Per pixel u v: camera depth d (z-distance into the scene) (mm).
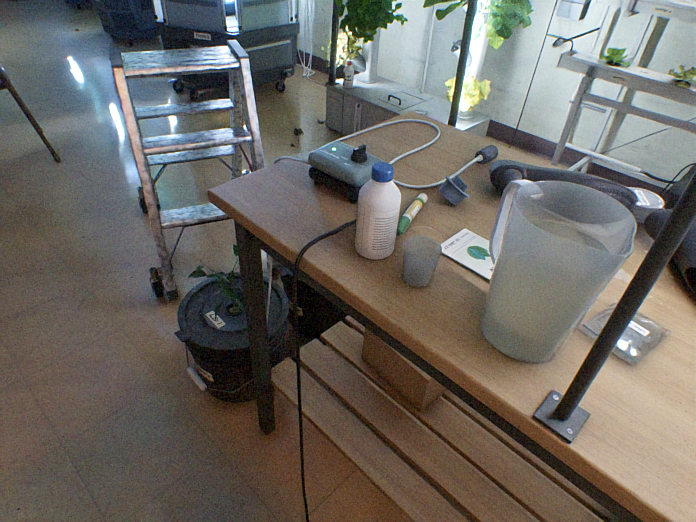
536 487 1033
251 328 1082
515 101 2800
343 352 1299
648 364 589
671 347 613
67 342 1591
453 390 657
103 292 1781
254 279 982
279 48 3142
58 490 1220
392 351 1152
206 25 2882
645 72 1856
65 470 1260
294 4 3111
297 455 1317
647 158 2433
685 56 2150
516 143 2904
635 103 2367
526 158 1014
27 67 3615
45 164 2499
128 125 1505
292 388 1202
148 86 3427
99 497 1210
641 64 2280
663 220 743
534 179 827
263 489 1242
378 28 2691
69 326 1645
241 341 1280
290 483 1257
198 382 1392
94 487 1229
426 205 853
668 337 626
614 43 2322
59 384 1463
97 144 2699
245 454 1313
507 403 537
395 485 1023
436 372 667
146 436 1343
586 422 522
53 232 2051
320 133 2941
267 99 3335
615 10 2263
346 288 674
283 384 1211
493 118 2946
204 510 1196
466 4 2148
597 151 2592
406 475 1041
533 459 1083
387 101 2642
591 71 1937
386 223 681
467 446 1100
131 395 1443
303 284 1475
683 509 454
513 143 2917
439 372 662
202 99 3283
